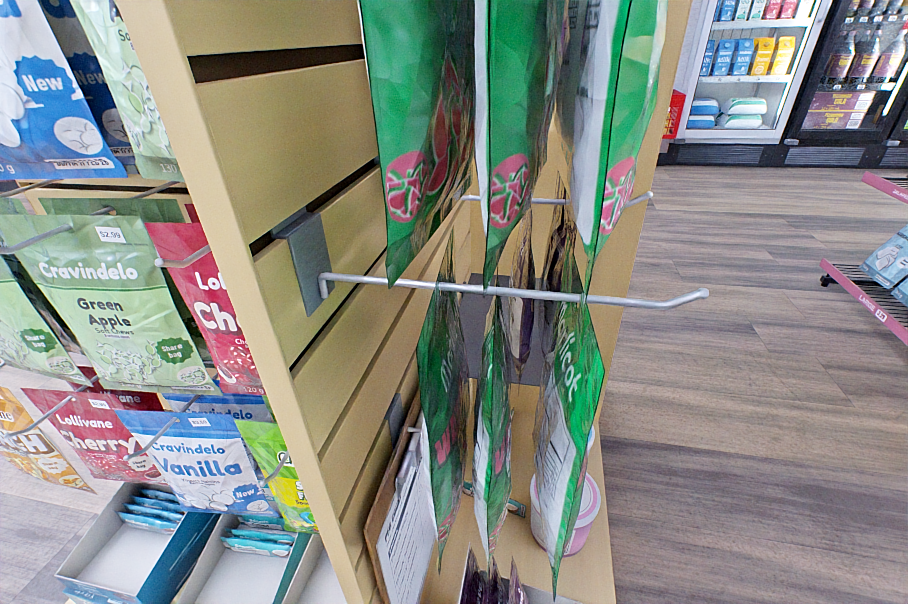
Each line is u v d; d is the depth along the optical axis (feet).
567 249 0.898
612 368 4.541
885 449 3.573
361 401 1.135
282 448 1.532
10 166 1.069
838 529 3.027
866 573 2.781
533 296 0.753
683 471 3.464
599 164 0.444
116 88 0.880
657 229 7.599
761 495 3.265
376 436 1.308
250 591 2.360
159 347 1.310
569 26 0.837
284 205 0.724
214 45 0.547
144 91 0.864
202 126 0.543
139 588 2.248
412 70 0.455
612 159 0.434
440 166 0.562
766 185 9.427
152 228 1.059
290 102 0.716
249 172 0.632
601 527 2.599
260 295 0.683
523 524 2.632
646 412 4.007
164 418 1.553
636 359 4.650
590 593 2.297
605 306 2.732
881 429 3.747
